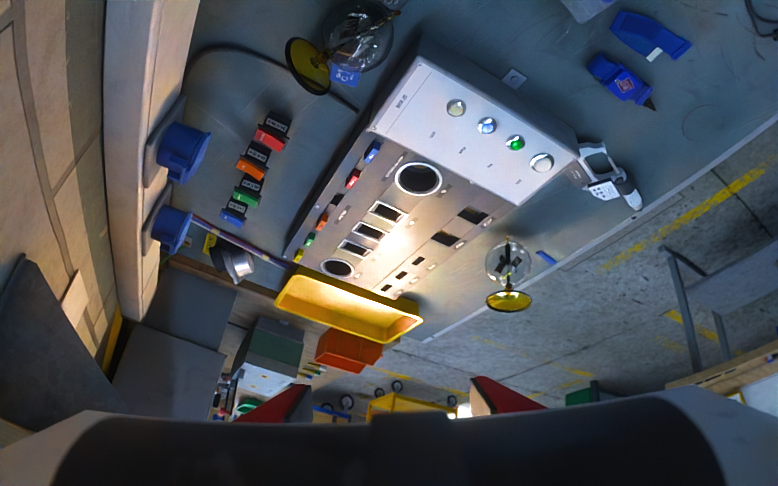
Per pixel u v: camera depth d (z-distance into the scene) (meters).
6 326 0.274
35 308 0.294
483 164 0.550
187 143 0.442
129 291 0.698
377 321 1.093
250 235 0.860
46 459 0.050
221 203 0.787
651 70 0.454
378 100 0.535
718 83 0.442
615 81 0.460
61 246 0.388
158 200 0.567
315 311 1.047
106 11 0.275
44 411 0.262
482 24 0.453
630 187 0.579
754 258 1.631
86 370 0.295
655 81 0.465
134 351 0.875
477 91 0.464
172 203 0.807
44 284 0.307
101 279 0.588
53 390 0.273
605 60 0.438
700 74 0.440
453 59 0.473
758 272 1.708
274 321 1.190
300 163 0.676
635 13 0.403
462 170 0.564
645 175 0.590
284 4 0.461
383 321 1.089
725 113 0.473
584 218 0.687
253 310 1.159
